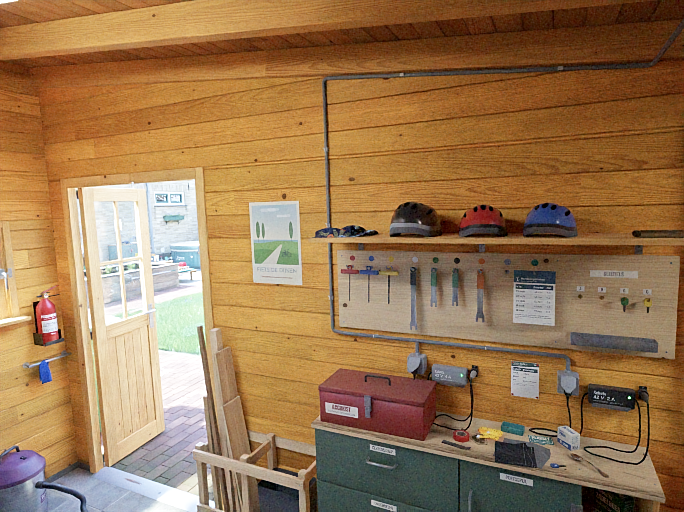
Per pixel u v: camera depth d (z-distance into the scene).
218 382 2.306
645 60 1.489
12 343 2.797
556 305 1.704
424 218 1.669
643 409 1.632
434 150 1.851
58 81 2.745
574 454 1.597
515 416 1.833
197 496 2.829
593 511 1.682
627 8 1.374
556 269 1.690
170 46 2.139
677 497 1.618
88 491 2.918
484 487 1.620
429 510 1.728
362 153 1.996
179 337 6.179
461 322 1.870
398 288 1.973
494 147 1.747
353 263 2.054
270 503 2.168
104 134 2.685
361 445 1.822
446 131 1.818
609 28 1.507
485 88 1.736
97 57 2.454
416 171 1.891
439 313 1.906
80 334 2.995
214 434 2.305
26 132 2.847
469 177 1.801
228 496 2.438
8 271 2.755
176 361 5.367
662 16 1.415
